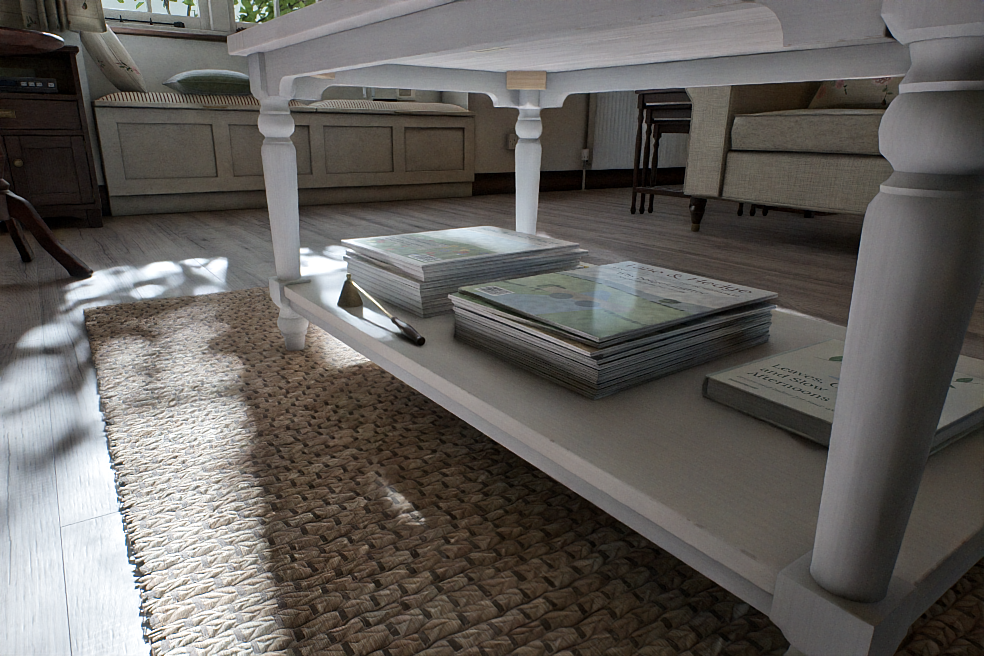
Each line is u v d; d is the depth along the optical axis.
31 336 1.178
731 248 2.165
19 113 2.194
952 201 0.273
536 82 1.152
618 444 0.521
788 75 0.832
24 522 0.629
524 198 1.280
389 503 0.647
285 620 0.492
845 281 1.704
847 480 0.328
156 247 2.046
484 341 0.733
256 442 0.770
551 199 3.612
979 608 0.514
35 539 0.604
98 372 0.978
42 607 0.519
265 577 0.539
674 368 0.673
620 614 0.504
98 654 0.474
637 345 0.630
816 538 0.357
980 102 0.259
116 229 2.384
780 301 1.493
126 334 1.152
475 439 0.783
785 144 2.097
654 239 2.324
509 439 0.590
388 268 0.919
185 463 0.722
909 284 0.286
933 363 0.294
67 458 0.751
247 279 1.636
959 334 0.292
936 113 0.266
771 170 2.162
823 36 0.304
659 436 0.535
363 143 3.236
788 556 0.386
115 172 2.657
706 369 0.688
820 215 3.052
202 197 2.892
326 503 0.646
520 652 0.465
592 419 0.565
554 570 0.553
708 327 0.697
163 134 2.729
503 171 3.840
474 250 0.941
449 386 0.647
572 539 0.595
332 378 0.967
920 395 0.299
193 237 2.236
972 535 0.410
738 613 0.506
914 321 0.290
